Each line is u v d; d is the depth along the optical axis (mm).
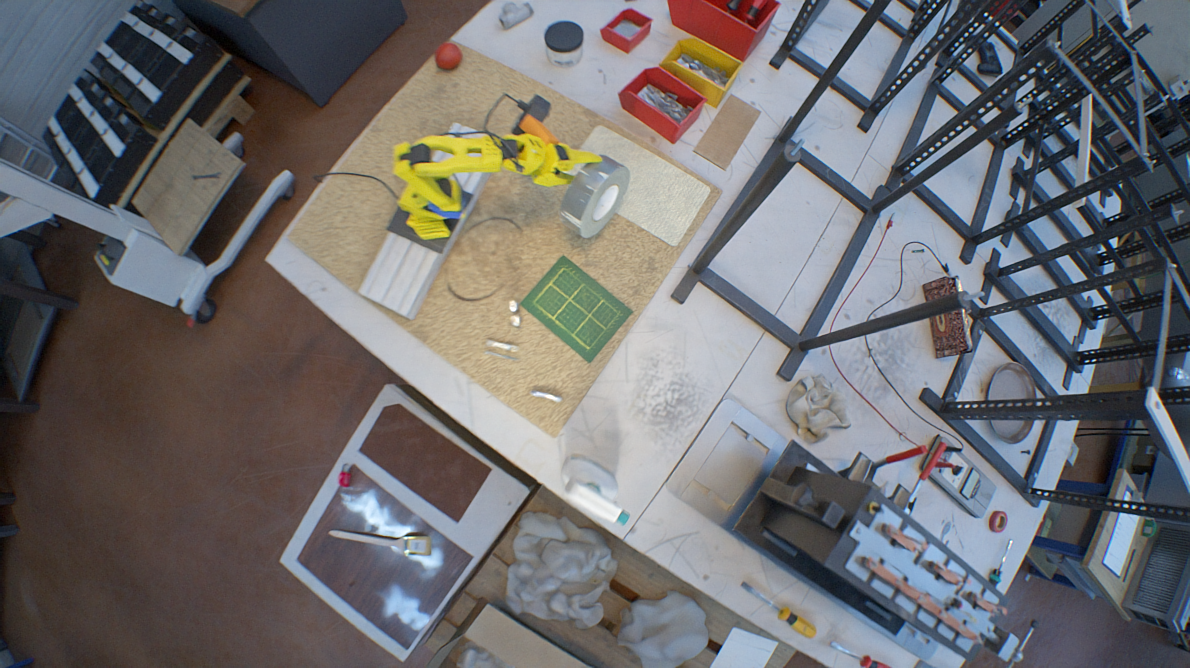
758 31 870
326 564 1428
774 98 984
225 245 1824
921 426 909
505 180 940
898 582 499
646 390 917
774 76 991
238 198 1847
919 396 913
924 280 942
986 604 498
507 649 1241
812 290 938
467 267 921
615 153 941
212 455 1730
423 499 1453
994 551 877
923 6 987
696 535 889
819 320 911
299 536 1438
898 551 525
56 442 1720
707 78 970
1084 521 1216
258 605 1665
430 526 1446
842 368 922
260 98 1904
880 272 943
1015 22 1984
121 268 1291
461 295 916
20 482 1687
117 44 1442
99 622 1619
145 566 1667
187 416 1746
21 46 1049
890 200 865
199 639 1637
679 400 914
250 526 1702
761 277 940
